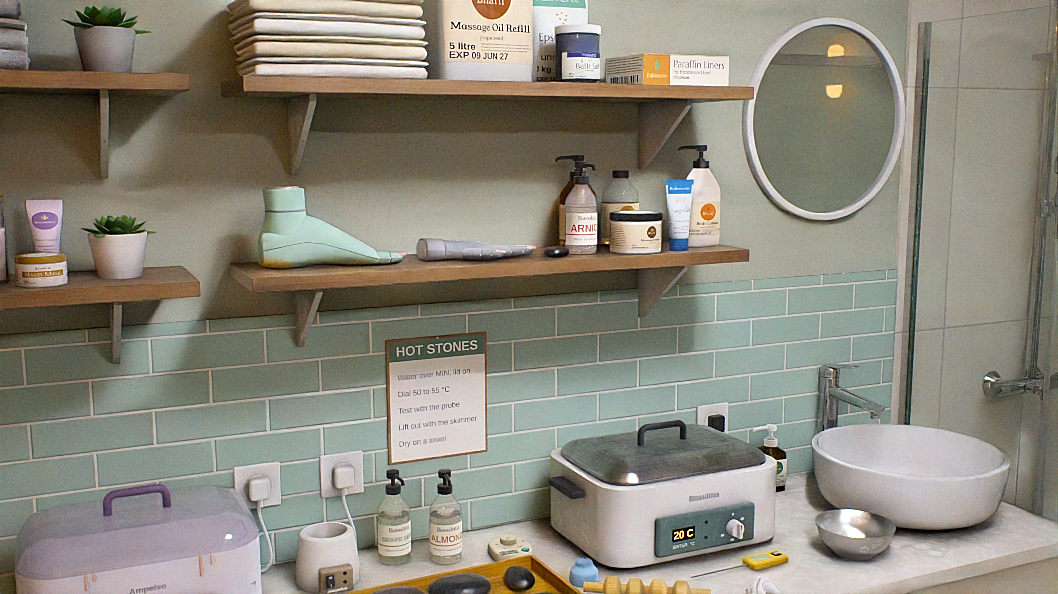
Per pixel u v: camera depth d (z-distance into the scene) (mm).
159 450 1846
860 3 2383
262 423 1918
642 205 2212
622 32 2135
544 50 1966
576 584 1857
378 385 2004
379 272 1745
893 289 2531
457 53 1824
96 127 1742
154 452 1843
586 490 1952
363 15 1708
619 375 2232
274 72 1652
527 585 1813
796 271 2411
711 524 1945
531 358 2136
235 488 1905
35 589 1513
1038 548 2033
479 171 2044
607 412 2232
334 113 1907
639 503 1889
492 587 1839
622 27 2134
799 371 2441
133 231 1650
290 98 1833
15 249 1716
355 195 1945
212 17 1796
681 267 2064
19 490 1758
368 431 2008
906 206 2512
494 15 1847
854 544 1935
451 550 1951
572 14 1988
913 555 1994
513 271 1850
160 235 1808
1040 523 2158
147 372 1820
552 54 1972
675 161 2231
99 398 1792
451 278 1801
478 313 2072
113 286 1572
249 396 1901
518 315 2110
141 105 1767
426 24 1873
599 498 1909
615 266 1937
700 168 2096
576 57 1870
